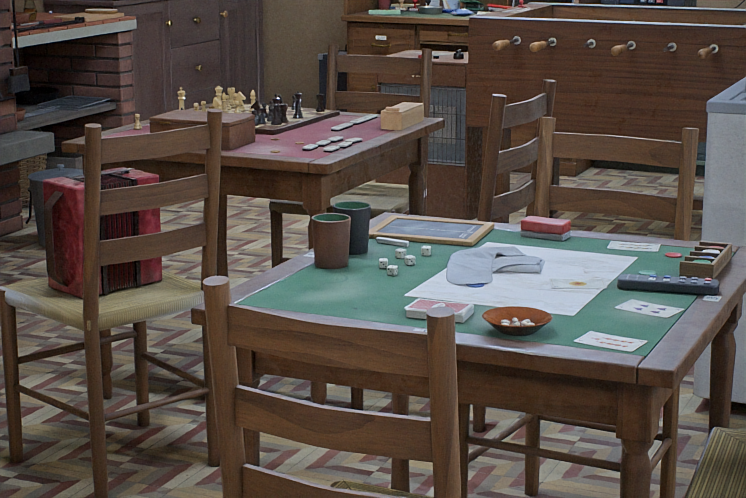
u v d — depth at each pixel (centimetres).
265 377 437.5
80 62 713.0
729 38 526.5
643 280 252.5
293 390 426.2
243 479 206.8
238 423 203.4
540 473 365.9
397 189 479.7
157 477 363.8
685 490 355.5
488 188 376.5
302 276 262.6
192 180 347.5
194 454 378.5
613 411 221.6
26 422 401.2
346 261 268.8
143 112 755.1
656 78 540.4
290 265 269.8
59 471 367.8
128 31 708.2
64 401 417.4
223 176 386.6
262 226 630.2
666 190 702.6
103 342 384.8
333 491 197.9
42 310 351.4
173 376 438.5
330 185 381.8
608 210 333.1
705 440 387.4
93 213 330.7
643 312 239.9
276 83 871.9
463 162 603.3
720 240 395.3
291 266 269.1
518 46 559.3
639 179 728.8
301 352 192.5
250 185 383.9
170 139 338.4
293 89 868.1
